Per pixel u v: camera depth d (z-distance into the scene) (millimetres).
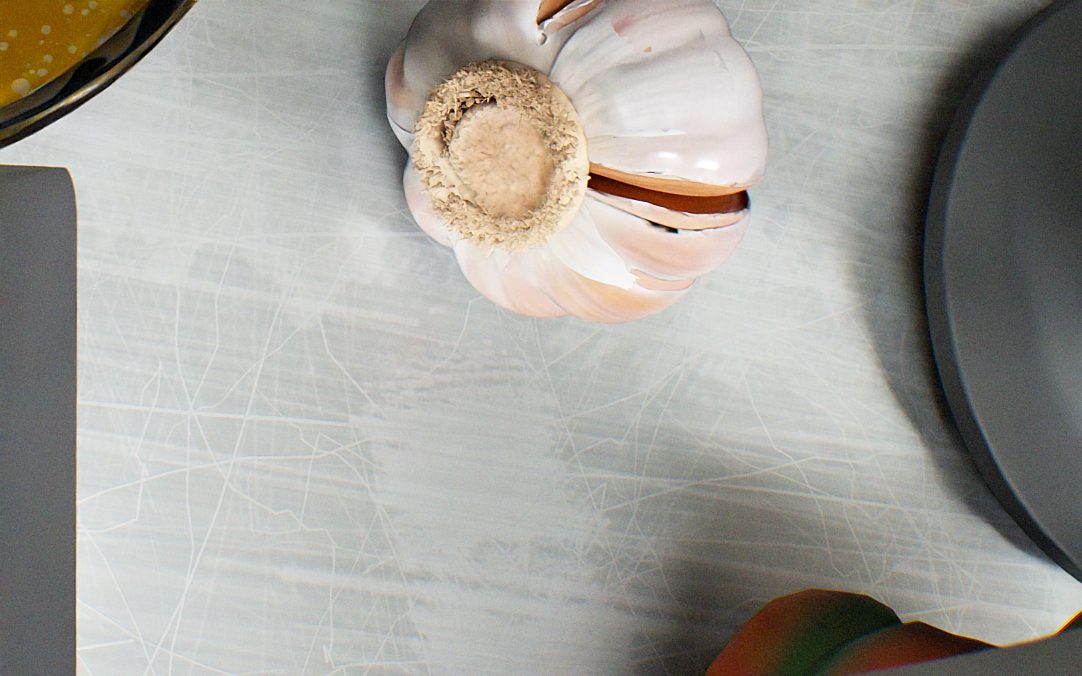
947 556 294
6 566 102
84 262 257
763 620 251
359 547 263
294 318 266
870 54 307
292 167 270
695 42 240
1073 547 288
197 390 259
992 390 288
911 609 291
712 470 283
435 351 272
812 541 287
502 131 243
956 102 311
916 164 306
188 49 268
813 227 297
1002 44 307
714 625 279
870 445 293
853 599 248
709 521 282
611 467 278
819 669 238
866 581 289
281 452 261
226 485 258
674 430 282
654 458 280
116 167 261
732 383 287
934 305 291
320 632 258
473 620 266
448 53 252
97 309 256
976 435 288
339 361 267
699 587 279
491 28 245
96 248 258
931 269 293
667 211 239
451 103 248
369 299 270
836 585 287
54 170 109
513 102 240
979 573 296
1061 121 302
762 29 301
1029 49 303
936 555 294
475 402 272
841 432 292
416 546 265
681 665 276
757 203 295
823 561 287
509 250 248
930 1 313
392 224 273
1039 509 287
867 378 296
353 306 269
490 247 244
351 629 260
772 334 291
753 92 242
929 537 294
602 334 281
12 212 100
